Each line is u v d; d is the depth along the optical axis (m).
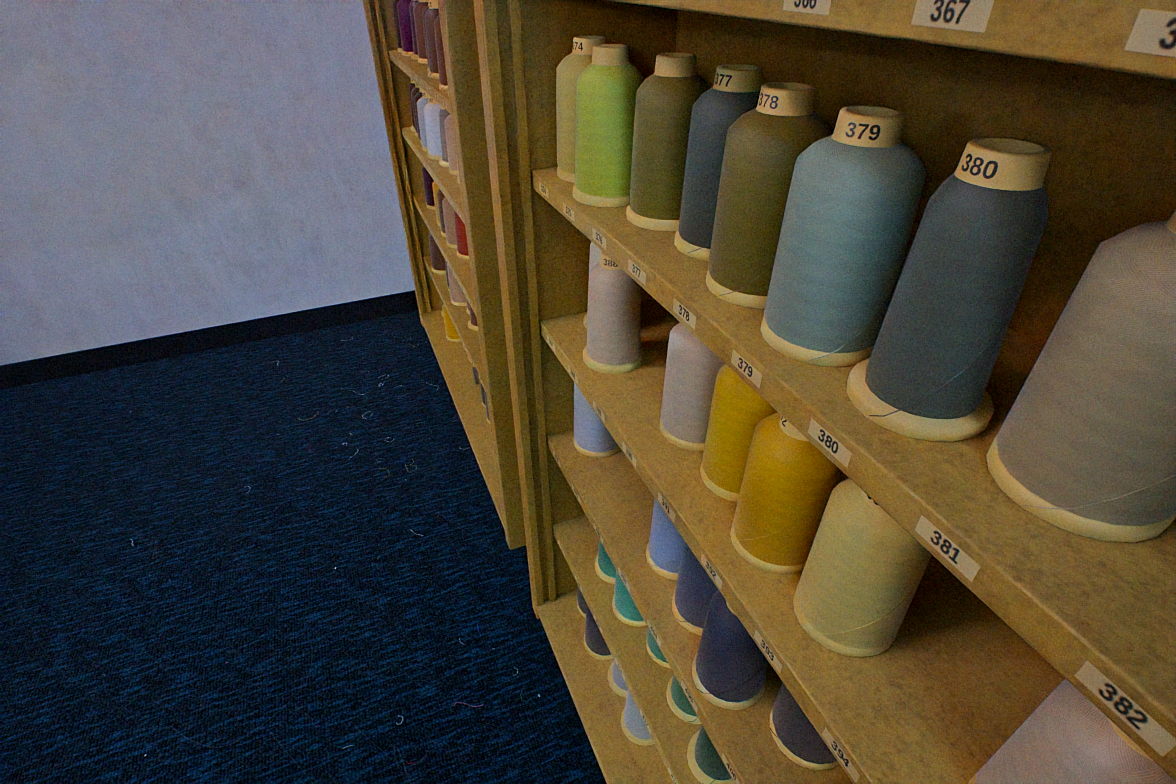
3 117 1.277
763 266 0.345
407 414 1.450
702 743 0.594
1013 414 0.235
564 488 0.857
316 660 0.947
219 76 1.379
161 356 1.662
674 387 0.489
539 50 0.539
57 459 1.334
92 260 1.483
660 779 0.765
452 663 0.942
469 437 1.309
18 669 0.936
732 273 0.356
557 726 0.863
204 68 1.361
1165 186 0.260
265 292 1.678
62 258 1.457
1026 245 0.221
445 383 1.551
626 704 0.790
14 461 1.331
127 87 1.329
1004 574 0.207
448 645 0.966
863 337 0.301
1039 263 0.317
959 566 0.224
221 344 1.705
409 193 1.559
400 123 1.469
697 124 0.380
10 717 0.876
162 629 0.992
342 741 0.848
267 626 0.996
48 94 1.285
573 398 0.774
